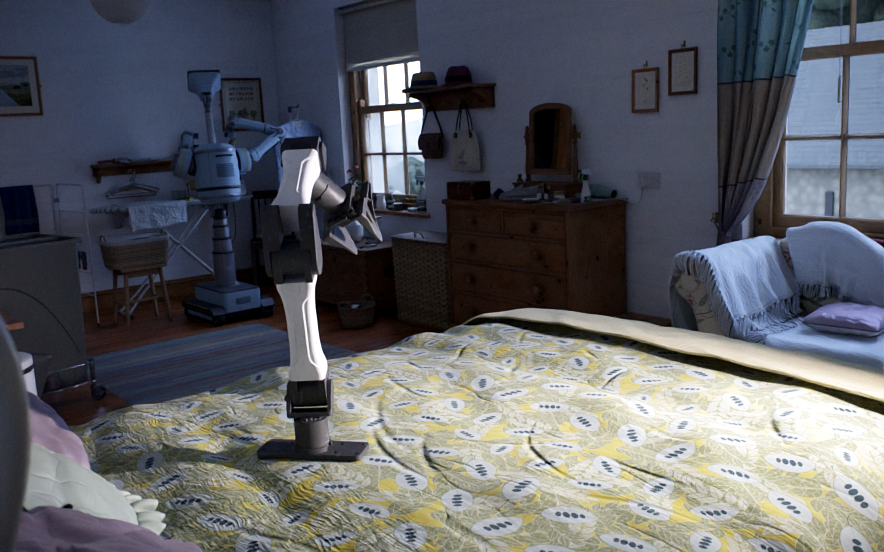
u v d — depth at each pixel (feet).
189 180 24.153
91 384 16.029
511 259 16.081
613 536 4.146
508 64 17.735
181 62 23.683
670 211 15.066
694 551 4.043
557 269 15.169
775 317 12.214
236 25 24.575
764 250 12.710
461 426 5.633
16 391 1.691
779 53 12.662
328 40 23.006
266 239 4.720
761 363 6.418
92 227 22.627
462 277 17.310
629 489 4.637
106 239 20.934
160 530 4.206
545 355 7.203
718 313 11.773
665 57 14.702
